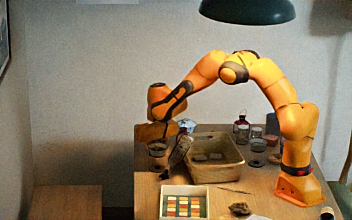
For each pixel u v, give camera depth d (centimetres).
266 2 255.6
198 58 373.9
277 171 320.4
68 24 362.5
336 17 367.9
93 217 333.7
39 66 371.3
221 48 372.2
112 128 388.6
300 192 292.7
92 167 398.1
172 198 295.4
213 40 370.1
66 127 386.9
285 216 285.5
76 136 389.5
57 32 364.0
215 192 302.1
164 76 377.3
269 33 370.0
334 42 373.7
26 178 368.9
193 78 301.7
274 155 329.3
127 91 379.8
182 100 305.3
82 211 338.3
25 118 366.4
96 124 387.1
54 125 386.1
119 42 368.0
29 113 380.8
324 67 379.5
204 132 333.1
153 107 311.5
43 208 339.4
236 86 381.7
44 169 397.2
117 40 367.5
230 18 254.1
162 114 309.9
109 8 360.1
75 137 389.8
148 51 370.9
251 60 292.7
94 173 399.8
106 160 396.7
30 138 384.6
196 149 334.4
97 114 384.6
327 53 376.2
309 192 292.7
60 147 391.9
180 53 372.3
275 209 290.4
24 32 359.8
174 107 307.4
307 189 292.7
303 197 292.5
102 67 373.4
